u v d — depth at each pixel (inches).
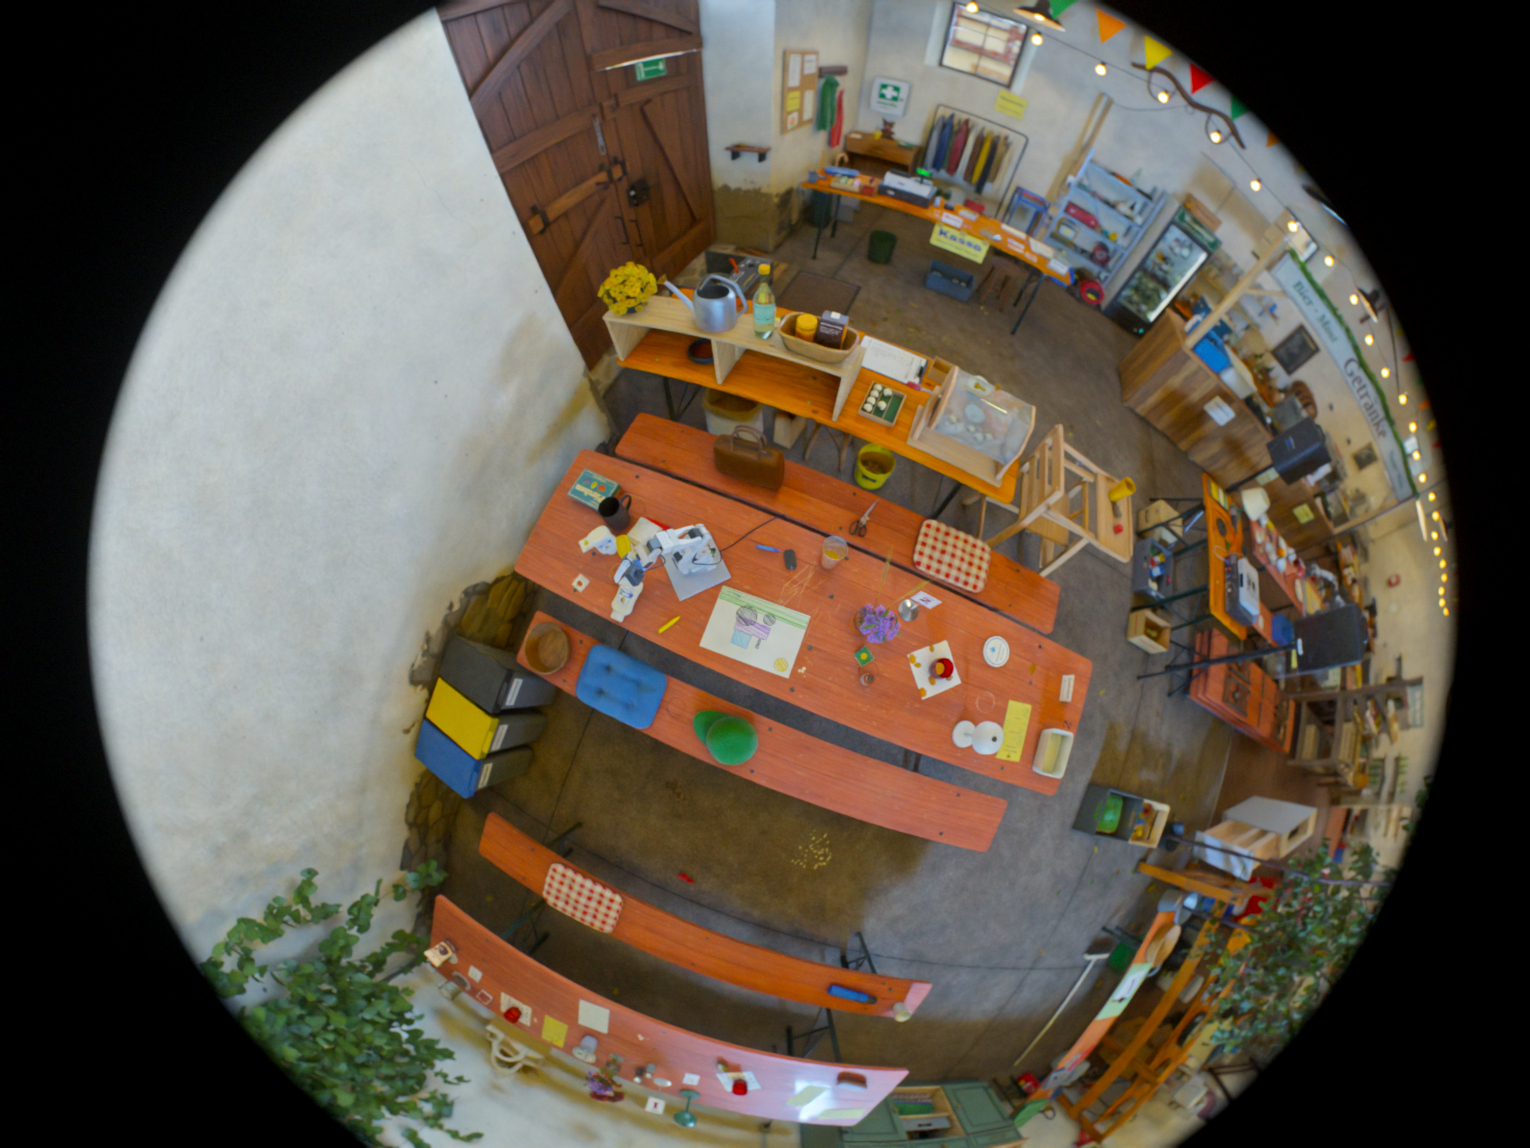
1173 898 60.57
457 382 41.20
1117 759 76.85
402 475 39.08
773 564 54.55
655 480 57.05
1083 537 58.71
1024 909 68.60
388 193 14.14
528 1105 27.16
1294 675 59.26
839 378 61.92
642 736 77.91
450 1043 32.67
